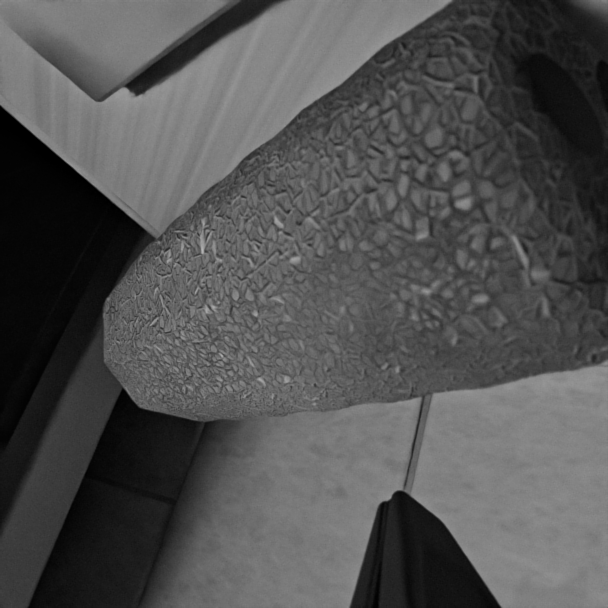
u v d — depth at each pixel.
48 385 0.262
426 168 0.066
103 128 0.154
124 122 0.149
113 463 0.305
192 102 0.135
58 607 0.270
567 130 0.067
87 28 0.109
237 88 0.126
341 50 0.109
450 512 0.194
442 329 0.074
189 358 0.127
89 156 0.169
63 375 0.259
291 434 0.250
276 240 0.091
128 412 0.322
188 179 0.165
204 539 0.245
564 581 0.164
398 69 0.072
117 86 0.123
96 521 0.288
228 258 0.103
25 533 0.233
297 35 0.109
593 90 0.077
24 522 0.233
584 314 0.066
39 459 0.240
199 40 0.117
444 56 0.065
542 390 0.199
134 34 0.107
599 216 0.068
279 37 0.110
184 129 0.145
